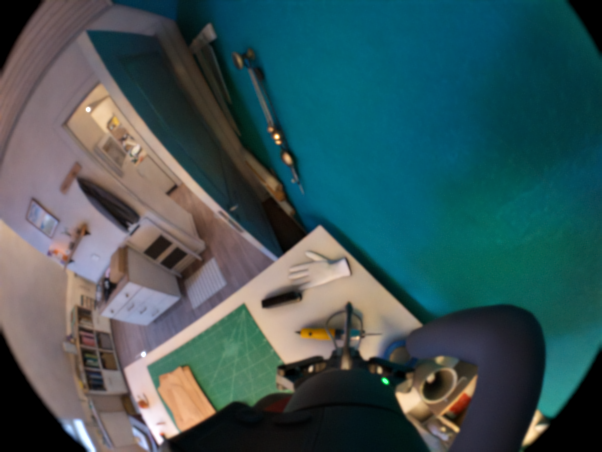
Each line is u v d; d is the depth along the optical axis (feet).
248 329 1.921
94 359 2.530
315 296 2.030
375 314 1.748
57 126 1.289
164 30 2.078
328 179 1.712
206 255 6.613
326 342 1.690
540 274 0.294
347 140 1.066
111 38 0.704
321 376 0.273
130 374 1.432
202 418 1.076
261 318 1.991
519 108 0.222
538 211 0.278
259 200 7.214
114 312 3.370
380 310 1.758
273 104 1.558
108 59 0.732
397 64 0.480
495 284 0.578
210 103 4.013
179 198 9.114
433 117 0.513
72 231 2.419
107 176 2.969
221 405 1.279
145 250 4.692
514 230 0.401
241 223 3.330
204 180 2.521
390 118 0.690
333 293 2.004
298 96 1.147
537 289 0.310
